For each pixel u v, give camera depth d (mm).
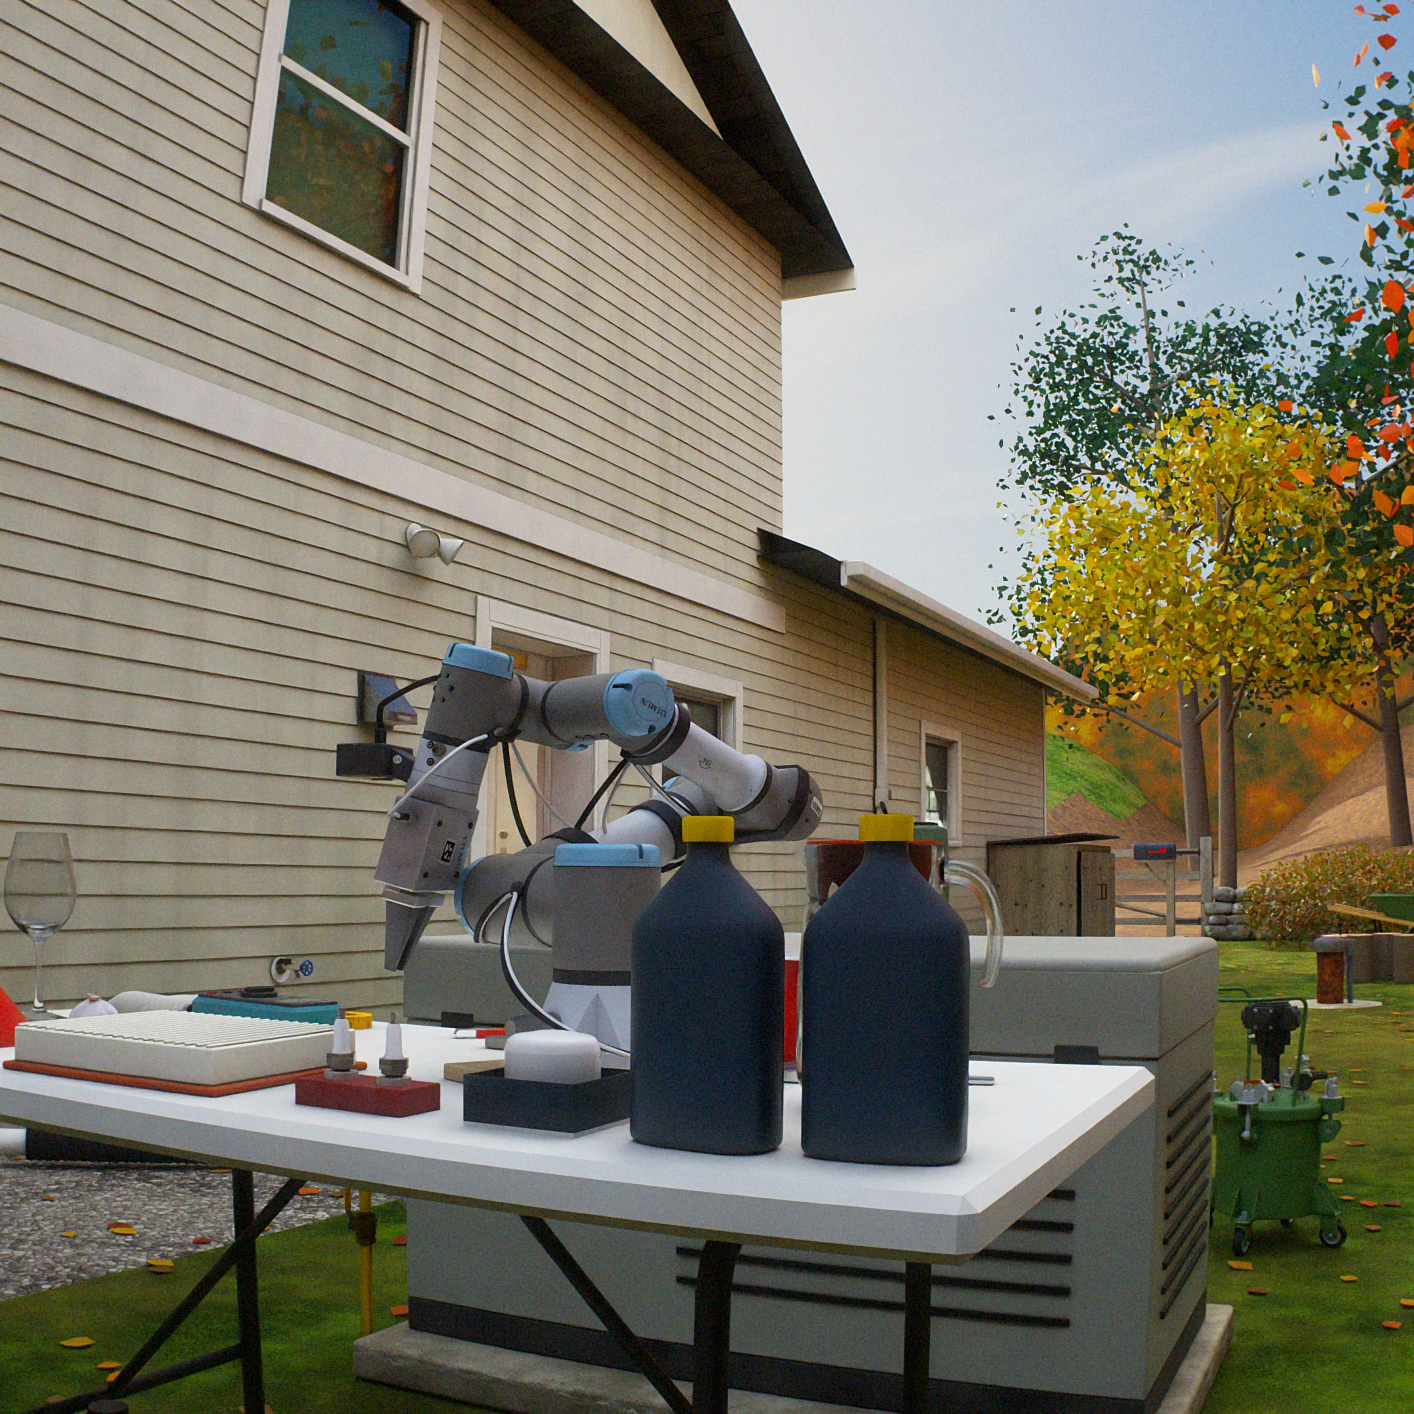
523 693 1352
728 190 8643
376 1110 1062
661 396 7942
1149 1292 1891
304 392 5365
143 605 4630
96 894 4393
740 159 8230
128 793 4538
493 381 6493
